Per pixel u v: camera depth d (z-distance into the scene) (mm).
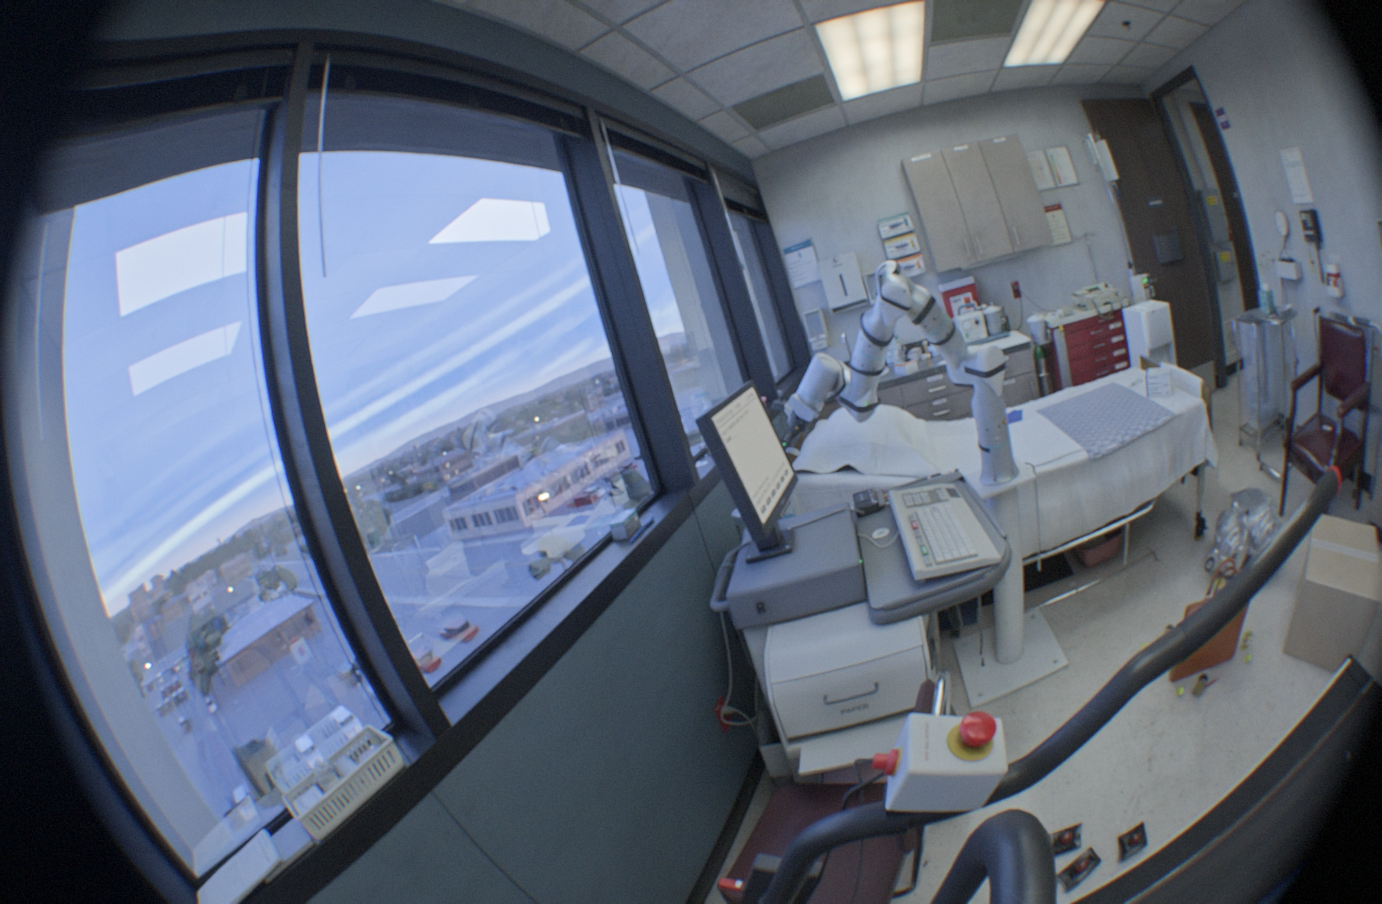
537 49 1336
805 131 3326
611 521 1465
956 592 960
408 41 800
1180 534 1582
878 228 3528
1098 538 1999
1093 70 2170
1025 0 1419
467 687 817
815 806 974
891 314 1472
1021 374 2845
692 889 1090
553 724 914
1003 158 2785
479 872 570
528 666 904
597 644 1119
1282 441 1165
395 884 388
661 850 1054
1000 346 2877
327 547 621
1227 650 715
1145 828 481
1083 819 744
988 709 1509
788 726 1014
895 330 3656
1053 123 2779
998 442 1544
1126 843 487
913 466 1964
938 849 1010
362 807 434
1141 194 2453
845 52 2123
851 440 2126
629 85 1957
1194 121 1938
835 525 1334
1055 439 1865
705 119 2650
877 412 2306
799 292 3838
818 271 3749
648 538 1419
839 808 939
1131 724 942
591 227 1668
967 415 3027
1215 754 434
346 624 654
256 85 404
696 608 1574
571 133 1505
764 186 3735
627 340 1713
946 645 2006
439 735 654
